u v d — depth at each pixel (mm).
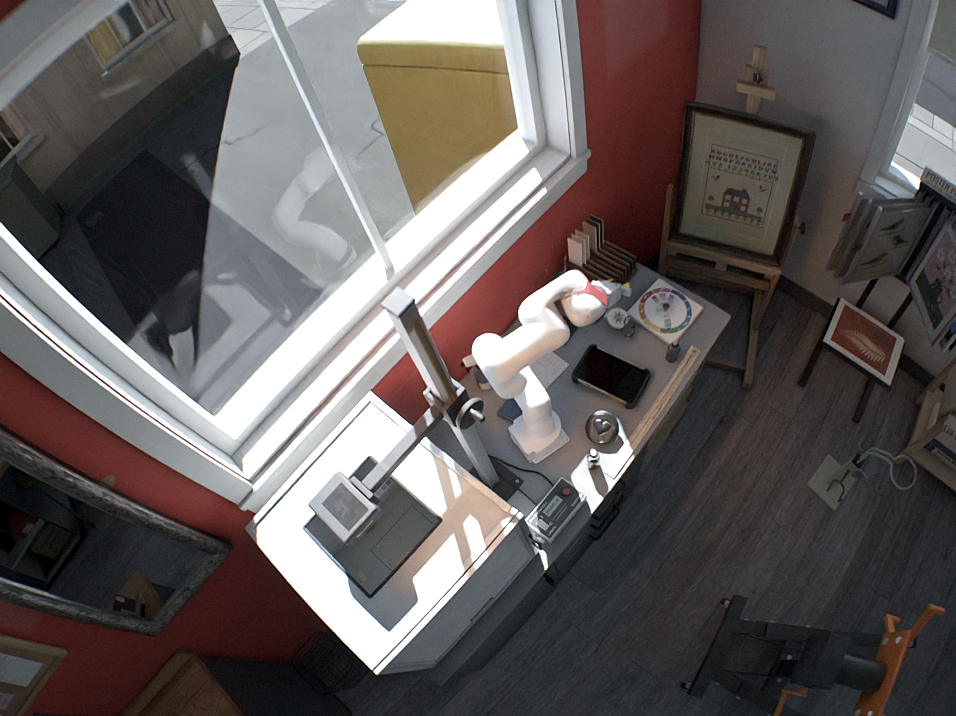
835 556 1916
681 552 2105
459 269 1455
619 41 1450
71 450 778
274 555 1127
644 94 1754
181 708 1254
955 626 1530
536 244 1730
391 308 813
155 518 989
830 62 1496
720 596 1969
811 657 1127
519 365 1173
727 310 2642
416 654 1124
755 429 2304
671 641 1920
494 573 1220
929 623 1596
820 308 2489
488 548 1063
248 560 1392
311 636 1921
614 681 1882
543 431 1524
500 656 2024
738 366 2413
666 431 2289
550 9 1172
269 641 1737
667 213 2101
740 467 2233
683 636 1919
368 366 1351
